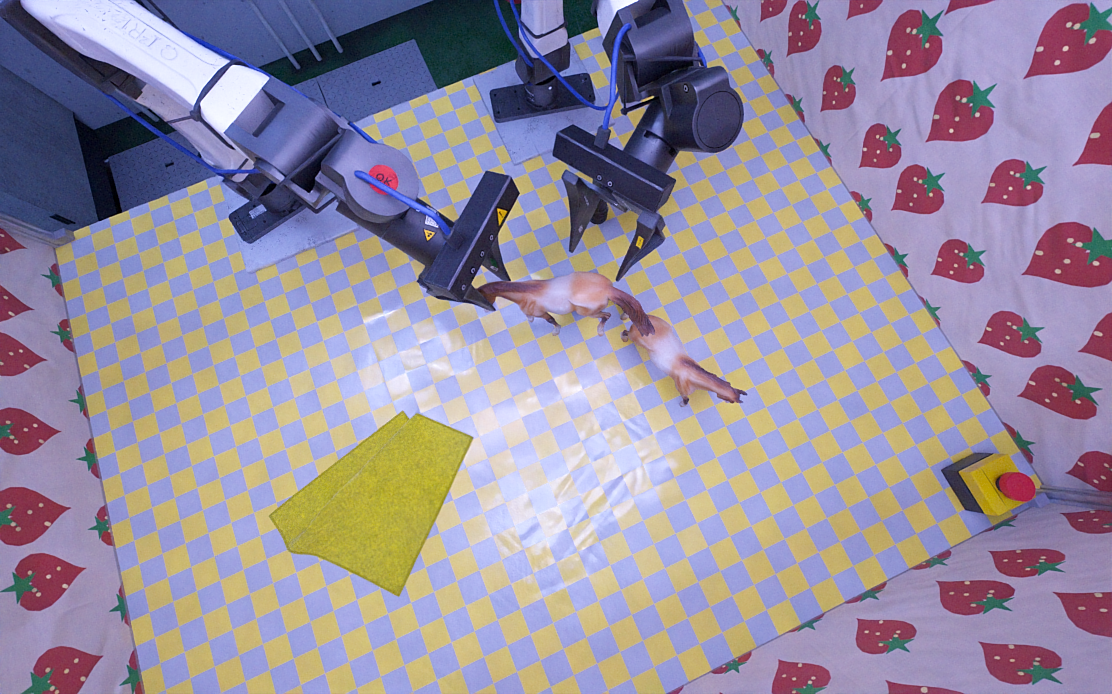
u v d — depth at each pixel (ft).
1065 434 2.015
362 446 2.320
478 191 1.296
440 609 2.150
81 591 2.026
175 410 2.390
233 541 2.238
